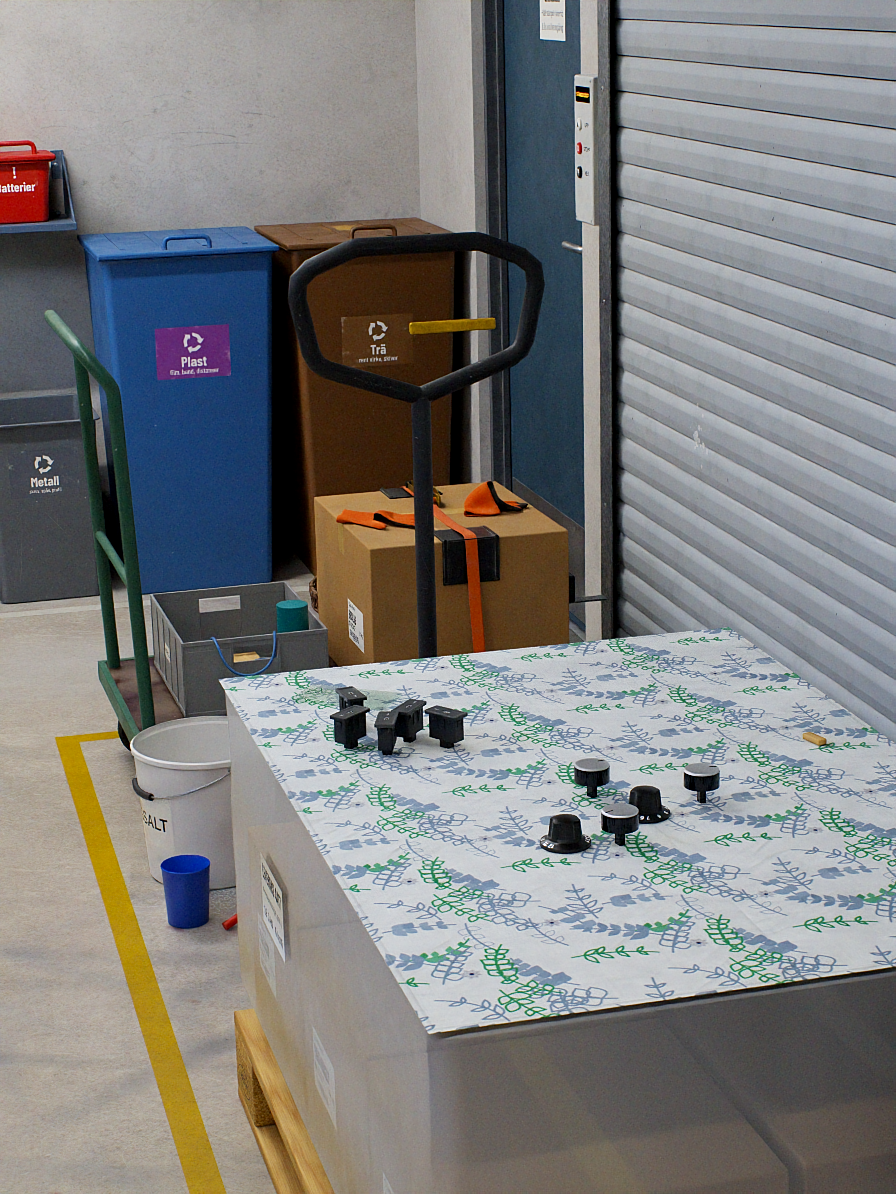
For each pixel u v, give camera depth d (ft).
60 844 14.850
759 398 13.787
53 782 15.995
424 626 12.177
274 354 21.783
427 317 20.690
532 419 20.136
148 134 21.485
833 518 12.862
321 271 11.558
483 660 11.076
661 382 15.417
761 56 13.226
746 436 14.017
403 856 8.660
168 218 21.729
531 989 7.509
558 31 18.407
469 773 9.532
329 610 16.344
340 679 10.835
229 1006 12.465
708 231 14.310
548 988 7.513
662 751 9.739
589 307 17.423
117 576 21.425
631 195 15.675
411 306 20.623
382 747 9.717
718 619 14.744
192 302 20.108
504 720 10.189
